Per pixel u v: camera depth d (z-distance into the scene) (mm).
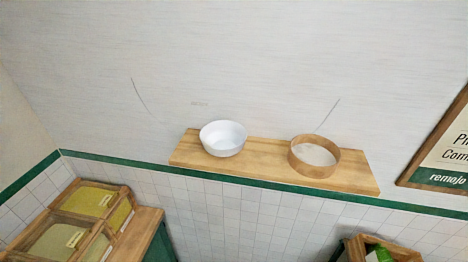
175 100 831
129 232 1209
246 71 706
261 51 659
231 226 1307
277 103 755
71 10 696
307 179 683
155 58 741
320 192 973
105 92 874
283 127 810
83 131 1047
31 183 1056
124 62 773
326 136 797
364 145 788
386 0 528
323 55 631
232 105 795
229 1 594
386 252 1020
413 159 774
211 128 813
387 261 930
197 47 690
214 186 1101
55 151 1154
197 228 1405
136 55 748
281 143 825
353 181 678
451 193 821
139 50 734
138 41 715
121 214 1188
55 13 713
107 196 1152
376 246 989
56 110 995
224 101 791
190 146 805
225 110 814
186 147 800
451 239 998
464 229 943
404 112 686
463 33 538
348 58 623
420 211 925
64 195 1145
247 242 1389
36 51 818
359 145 793
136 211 1309
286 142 830
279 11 586
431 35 553
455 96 629
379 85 651
